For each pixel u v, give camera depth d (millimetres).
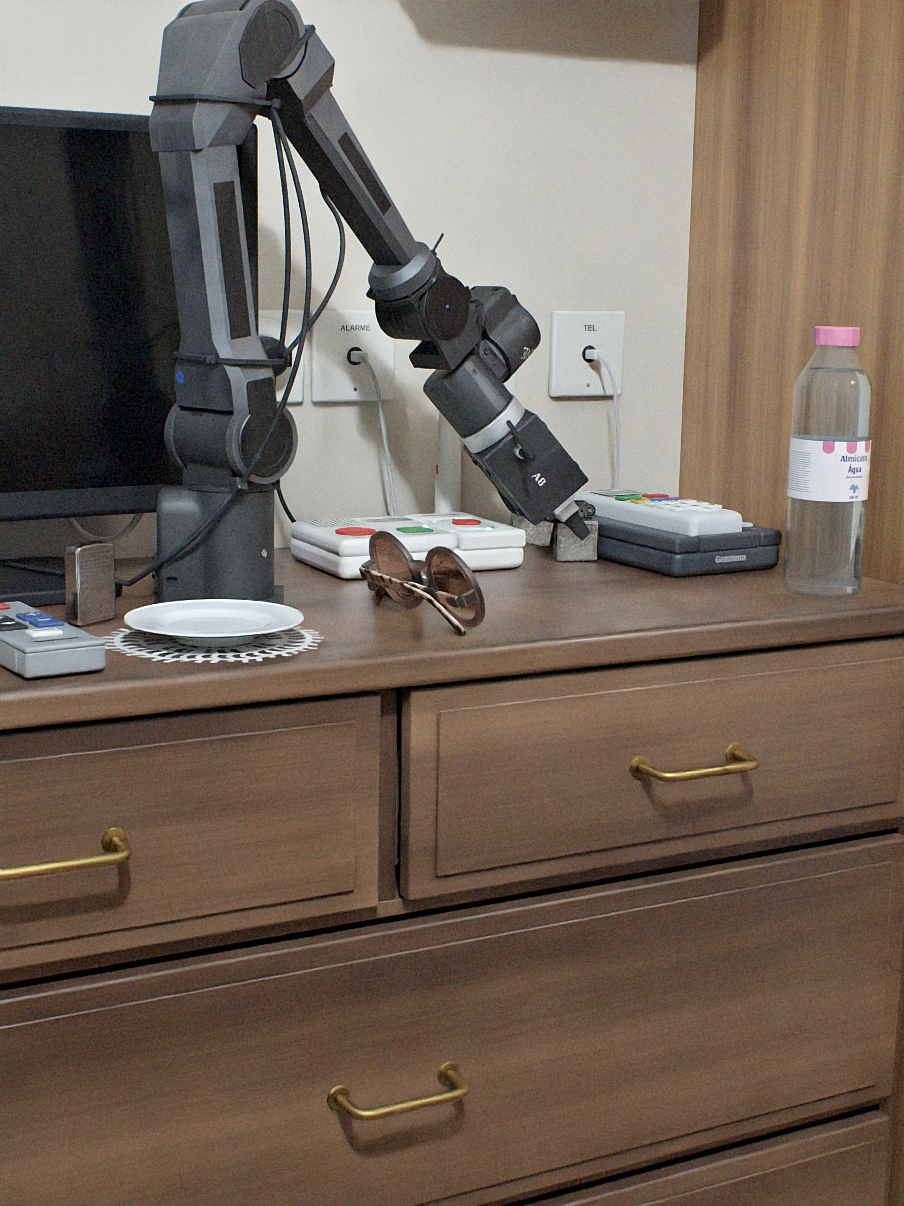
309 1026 1174
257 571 1297
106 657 1126
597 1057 1295
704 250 1716
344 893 1172
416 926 1205
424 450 1640
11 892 1059
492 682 1198
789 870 1356
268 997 1155
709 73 1688
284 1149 1182
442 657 1166
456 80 1589
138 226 1336
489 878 1225
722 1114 1364
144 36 1449
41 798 1057
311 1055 1179
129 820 1086
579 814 1248
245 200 1379
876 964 1415
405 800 1190
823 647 1333
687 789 1291
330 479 1600
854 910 1393
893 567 1512
